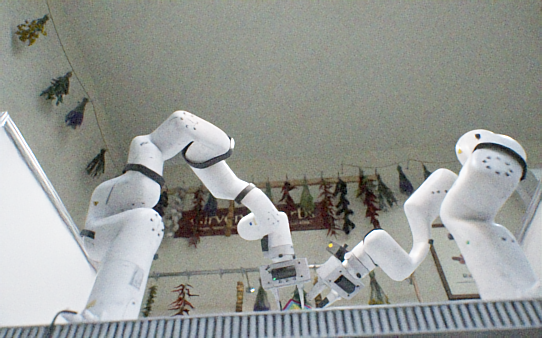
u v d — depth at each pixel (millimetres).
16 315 1227
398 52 2839
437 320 576
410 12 2658
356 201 2995
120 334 612
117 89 3038
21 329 637
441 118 3196
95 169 2757
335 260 1129
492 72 2936
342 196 2908
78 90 2777
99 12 2665
